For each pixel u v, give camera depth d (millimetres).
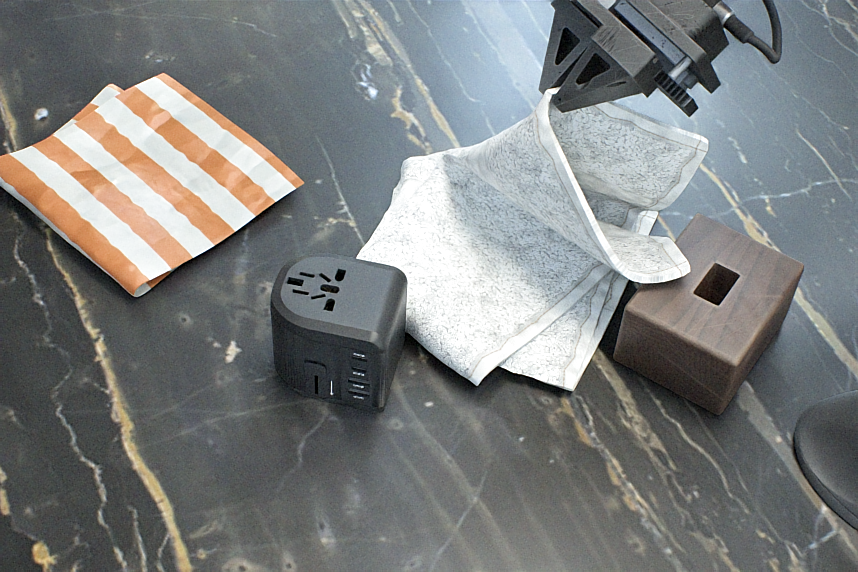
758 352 825
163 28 1006
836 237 907
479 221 876
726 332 789
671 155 803
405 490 775
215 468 778
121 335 833
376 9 1029
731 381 789
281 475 777
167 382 813
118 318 841
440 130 953
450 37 1013
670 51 733
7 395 803
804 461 790
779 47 754
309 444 791
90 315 842
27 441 784
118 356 824
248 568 741
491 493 776
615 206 893
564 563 751
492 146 811
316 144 940
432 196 869
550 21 1029
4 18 1005
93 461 778
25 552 742
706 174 937
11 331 832
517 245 872
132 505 762
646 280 799
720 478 788
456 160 874
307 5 1029
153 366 820
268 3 1028
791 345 850
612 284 869
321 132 947
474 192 887
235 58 989
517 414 810
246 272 868
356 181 920
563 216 801
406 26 1019
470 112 965
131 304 848
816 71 1006
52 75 971
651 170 814
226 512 761
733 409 818
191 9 1020
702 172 938
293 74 982
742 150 953
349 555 748
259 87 972
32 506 759
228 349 830
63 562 739
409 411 808
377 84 979
